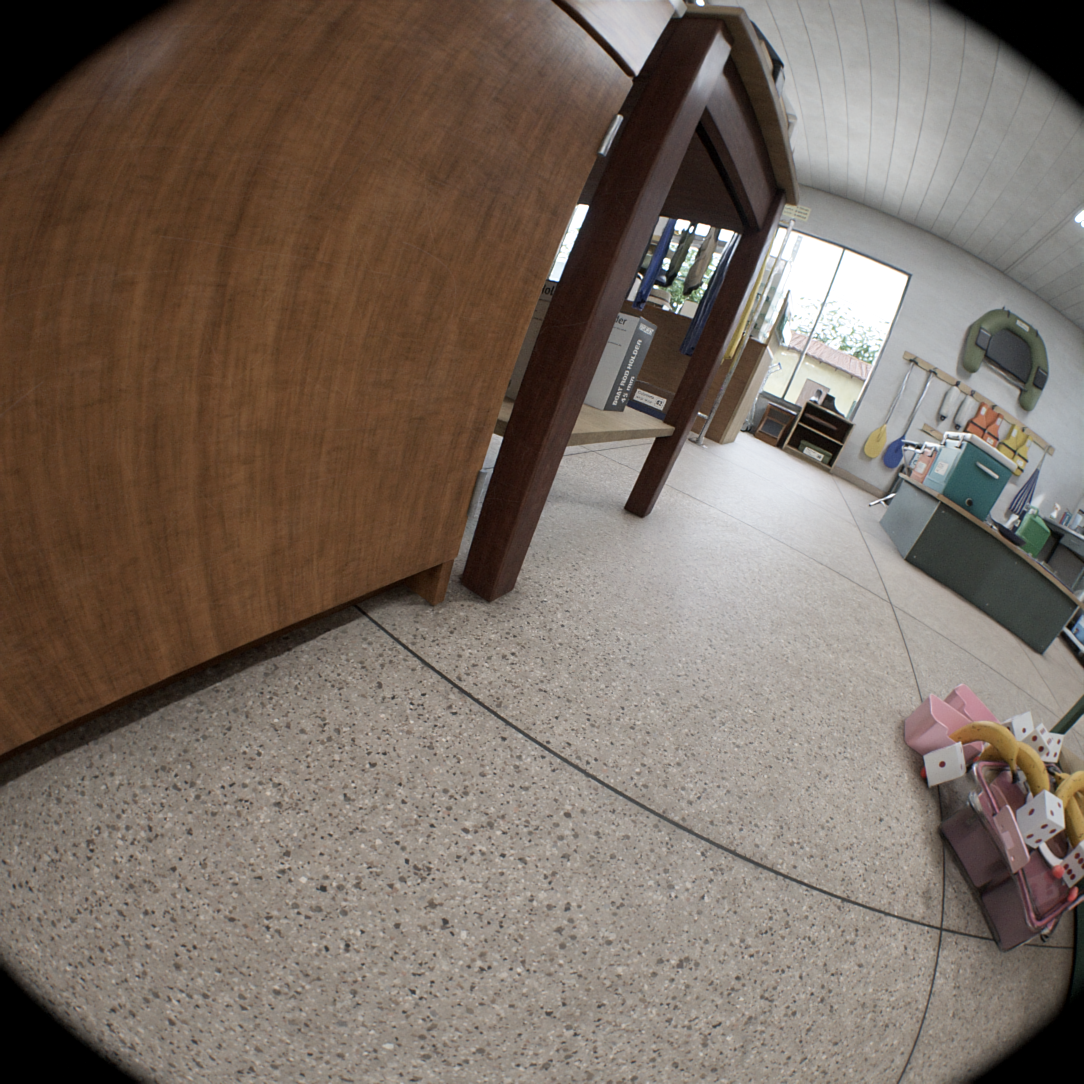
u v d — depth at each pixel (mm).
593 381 727
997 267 2192
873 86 902
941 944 169
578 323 362
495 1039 122
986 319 2463
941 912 210
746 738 433
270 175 106
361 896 196
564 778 337
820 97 1362
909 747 472
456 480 367
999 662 920
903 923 209
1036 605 1247
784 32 727
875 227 2856
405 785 288
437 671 405
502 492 463
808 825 332
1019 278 2042
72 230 51
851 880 268
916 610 1038
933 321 2970
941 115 773
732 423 2493
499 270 258
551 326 375
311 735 295
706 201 560
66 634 129
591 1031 136
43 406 85
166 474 157
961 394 3079
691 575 762
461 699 384
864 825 335
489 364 314
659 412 2035
